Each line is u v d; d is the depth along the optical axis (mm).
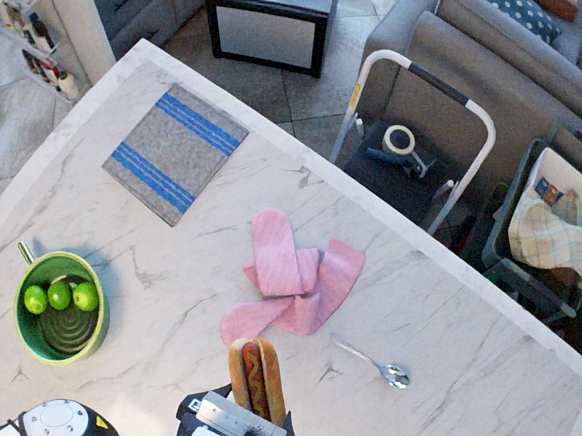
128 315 886
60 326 860
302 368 866
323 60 2168
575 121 1259
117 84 1086
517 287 1157
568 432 816
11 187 976
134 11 1790
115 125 1041
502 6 1715
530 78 1338
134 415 815
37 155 1008
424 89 1571
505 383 861
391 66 1596
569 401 842
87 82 1760
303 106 2163
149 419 814
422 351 884
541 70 1282
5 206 957
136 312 889
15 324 783
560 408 837
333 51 2296
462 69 1378
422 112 1675
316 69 2148
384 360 876
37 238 933
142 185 980
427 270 945
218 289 915
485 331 901
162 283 914
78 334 857
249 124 1053
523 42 1288
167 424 813
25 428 286
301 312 856
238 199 985
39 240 931
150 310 893
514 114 1368
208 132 1032
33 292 802
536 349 887
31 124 2090
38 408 311
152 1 1867
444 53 1376
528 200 1142
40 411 306
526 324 909
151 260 929
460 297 926
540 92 1288
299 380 858
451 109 1559
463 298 926
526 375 866
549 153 1226
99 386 830
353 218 980
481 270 1468
